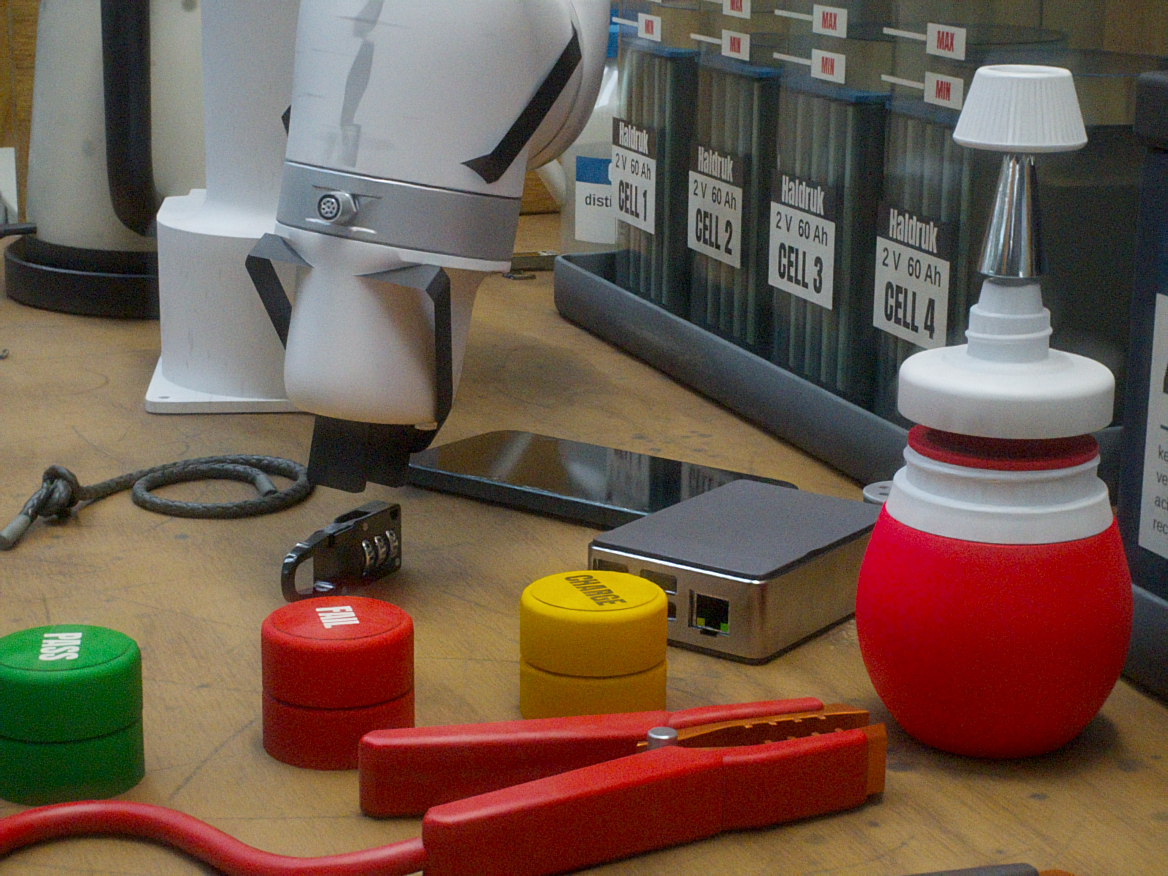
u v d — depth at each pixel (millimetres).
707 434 994
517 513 877
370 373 745
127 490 902
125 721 619
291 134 756
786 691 700
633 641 660
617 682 661
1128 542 740
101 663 613
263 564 814
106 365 1107
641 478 890
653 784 583
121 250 1212
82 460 943
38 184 1237
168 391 1033
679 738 613
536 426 1004
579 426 1004
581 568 814
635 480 887
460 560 821
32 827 587
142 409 1025
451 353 763
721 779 594
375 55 729
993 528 627
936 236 891
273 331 1012
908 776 639
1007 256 630
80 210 1216
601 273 1240
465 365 1115
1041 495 629
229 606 770
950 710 638
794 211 1000
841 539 753
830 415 933
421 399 761
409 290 745
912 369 641
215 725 669
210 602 774
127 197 1150
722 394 1031
